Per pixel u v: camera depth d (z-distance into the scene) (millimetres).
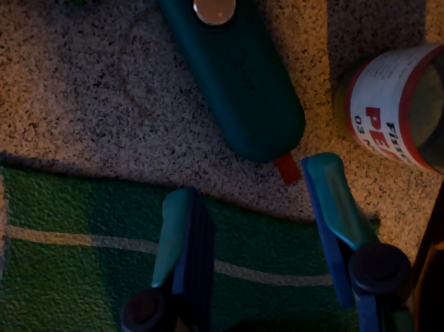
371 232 117
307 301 262
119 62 222
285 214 250
